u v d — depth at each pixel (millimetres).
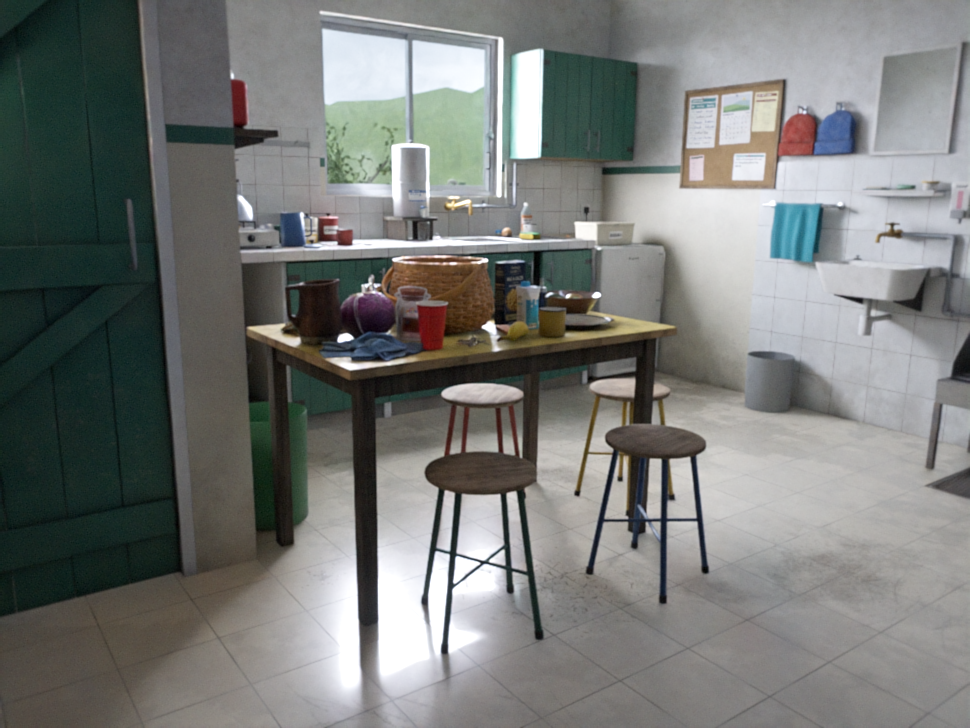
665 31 4988
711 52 4728
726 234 4789
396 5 4451
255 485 2759
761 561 2605
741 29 4545
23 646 2083
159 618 2225
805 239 4272
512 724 1795
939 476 3411
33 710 1828
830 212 4223
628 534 2802
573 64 4852
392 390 2123
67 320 2148
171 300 2291
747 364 4453
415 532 2801
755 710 1852
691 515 2972
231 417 2457
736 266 4757
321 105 4302
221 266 2358
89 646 2085
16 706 1841
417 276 2427
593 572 2509
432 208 4805
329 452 3649
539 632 2130
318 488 3207
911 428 4003
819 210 4177
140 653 2056
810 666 2027
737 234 4725
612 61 5028
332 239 4327
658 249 5115
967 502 3124
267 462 2743
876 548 2709
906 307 3954
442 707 1852
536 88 4782
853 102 4064
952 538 2794
